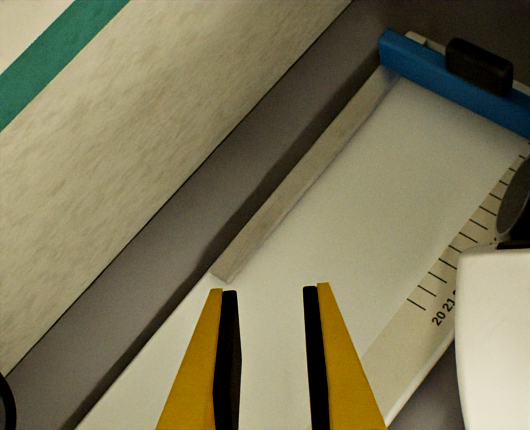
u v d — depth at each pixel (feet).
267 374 2.055
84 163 2.056
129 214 2.261
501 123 2.161
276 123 2.358
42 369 2.216
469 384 1.143
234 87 2.301
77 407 2.160
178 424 0.390
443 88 2.203
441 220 2.118
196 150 2.321
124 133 2.099
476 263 1.127
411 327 2.032
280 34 2.325
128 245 2.303
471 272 1.131
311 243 2.160
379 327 2.047
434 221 2.121
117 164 2.136
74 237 2.159
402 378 1.991
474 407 1.142
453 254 2.079
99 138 2.049
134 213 2.273
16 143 1.883
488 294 1.121
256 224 2.185
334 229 2.162
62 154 1.993
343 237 2.150
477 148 2.172
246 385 2.055
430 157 2.187
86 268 2.248
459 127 2.203
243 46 2.245
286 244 2.171
